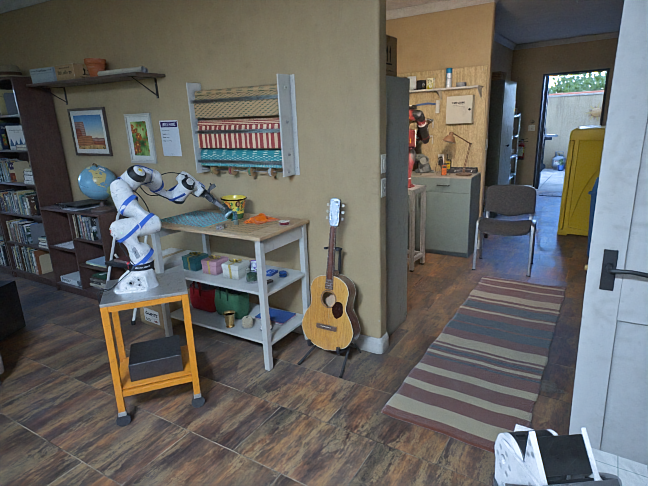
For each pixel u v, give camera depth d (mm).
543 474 457
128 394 2403
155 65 3505
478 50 4788
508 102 6455
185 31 3261
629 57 1430
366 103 2665
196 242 3770
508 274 4436
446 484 1976
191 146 3520
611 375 1700
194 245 3793
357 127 2733
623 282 1591
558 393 2573
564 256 4906
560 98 11523
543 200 7905
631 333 1632
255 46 2977
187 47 3289
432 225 5062
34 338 3506
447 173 5081
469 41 4813
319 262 3141
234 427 2388
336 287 2839
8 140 4441
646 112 1443
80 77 3711
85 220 4019
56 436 2394
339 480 2017
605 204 1558
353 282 3031
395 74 3027
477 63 4823
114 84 3812
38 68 3922
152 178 2661
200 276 3164
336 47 2678
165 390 2745
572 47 7988
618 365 1679
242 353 3134
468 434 2256
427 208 5043
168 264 3450
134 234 2343
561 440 470
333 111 2792
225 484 2024
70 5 3849
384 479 2013
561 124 11648
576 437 471
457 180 4791
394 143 2981
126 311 3927
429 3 4868
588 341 1695
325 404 2543
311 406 2531
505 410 2428
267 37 2912
